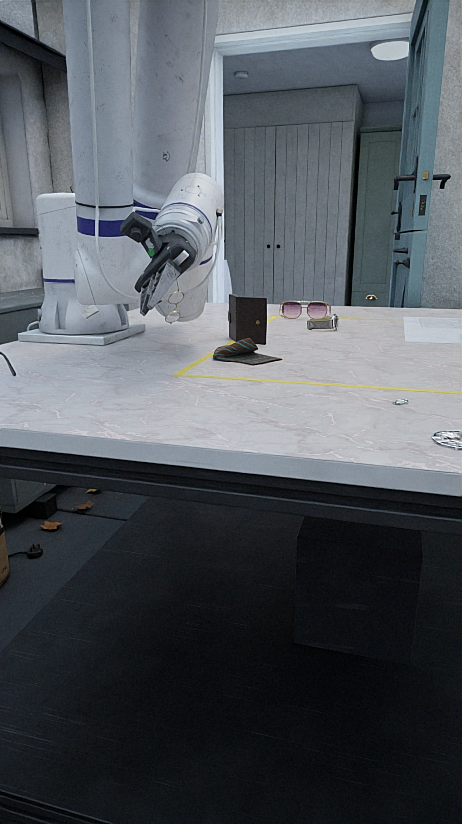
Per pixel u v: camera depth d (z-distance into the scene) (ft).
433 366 3.141
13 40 7.789
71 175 10.002
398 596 3.560
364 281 17.335
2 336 6.342
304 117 15.927
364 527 3.743
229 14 8.509
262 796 2.817
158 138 3.370
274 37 8.458
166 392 2.628
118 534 5.339
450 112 8.027
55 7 9.245
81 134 2.874
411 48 7.604
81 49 2.686
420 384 2.752
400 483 1.767
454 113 8.016
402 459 1.813
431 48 5.250
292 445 1.942
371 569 3.557
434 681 3.545
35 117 9.552
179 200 3.019
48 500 7.244
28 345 3.833
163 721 3.259
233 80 14.904
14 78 9.259
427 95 5.367
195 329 4.491
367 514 1.864
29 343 3.908
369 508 1.862
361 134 16.173
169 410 2.349
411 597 3.537
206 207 3.074
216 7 2.943
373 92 16.182
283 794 2.827
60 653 3.801
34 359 3.377
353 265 17.271
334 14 8.104
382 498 1.833
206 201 3.105
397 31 8.146
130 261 3.254
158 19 2.900
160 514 5.726
